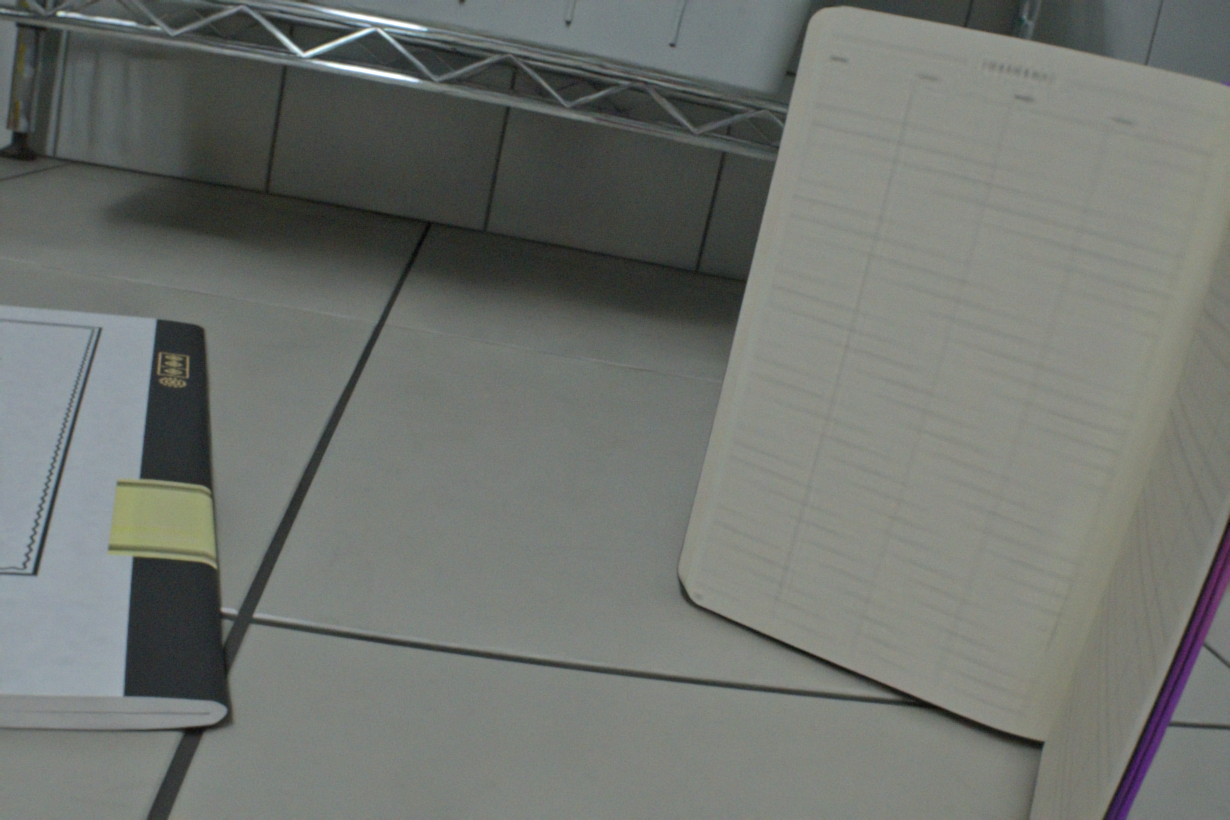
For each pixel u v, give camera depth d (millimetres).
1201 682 340
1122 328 250
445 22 576
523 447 430
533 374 540
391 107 925
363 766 215
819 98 281
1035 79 252
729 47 596
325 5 567
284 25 892
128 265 581
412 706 241
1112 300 250
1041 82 251
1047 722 274
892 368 281
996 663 276
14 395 341
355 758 217
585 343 630
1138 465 255
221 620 256
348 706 235
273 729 220
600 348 625
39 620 221
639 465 439
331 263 700
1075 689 246
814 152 284
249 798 197
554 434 455
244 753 210
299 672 243
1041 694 273
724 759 247
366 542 317
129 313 491
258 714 224
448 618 284
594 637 292
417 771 218
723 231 993
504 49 542
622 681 272
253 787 200
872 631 293
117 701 203
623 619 306
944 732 278
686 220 986
